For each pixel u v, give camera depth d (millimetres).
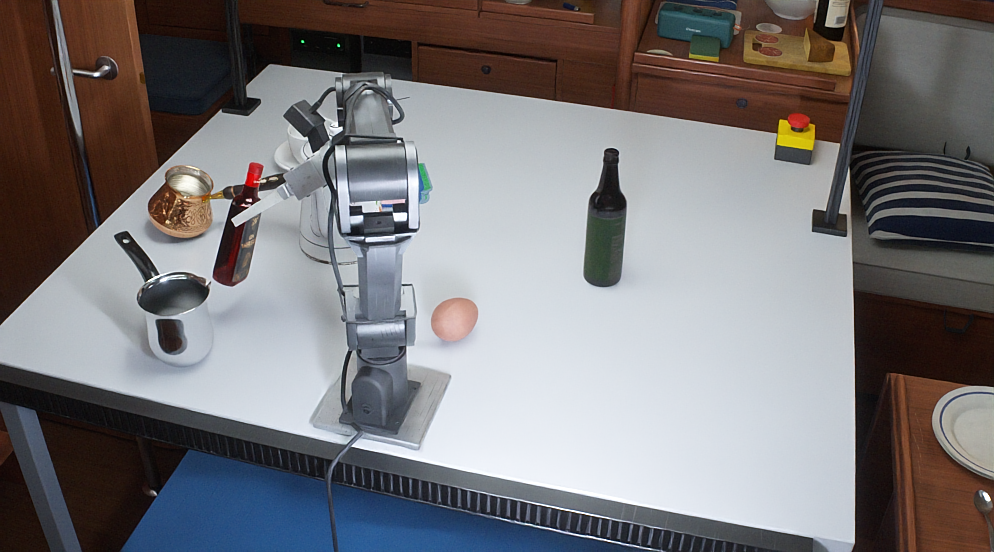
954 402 1597
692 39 2353
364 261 1139
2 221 2203
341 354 1489
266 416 1380
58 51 1764
